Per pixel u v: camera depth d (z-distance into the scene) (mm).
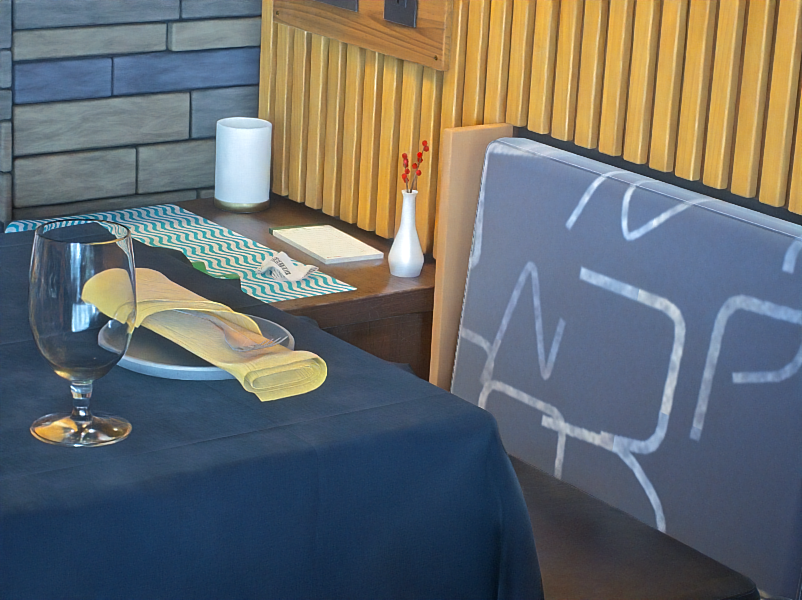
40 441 1565
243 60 3066
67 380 1702
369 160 2851
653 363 2320
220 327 1732
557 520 2243
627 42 2408
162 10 2957
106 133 2957
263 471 1555
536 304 2477
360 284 2668
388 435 1625
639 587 2096
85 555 1476
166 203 3021
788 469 2169
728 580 2136
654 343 2317
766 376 2186
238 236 2861
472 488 1693
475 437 1669
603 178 2398
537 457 2490
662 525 2322
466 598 1721
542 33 2517
